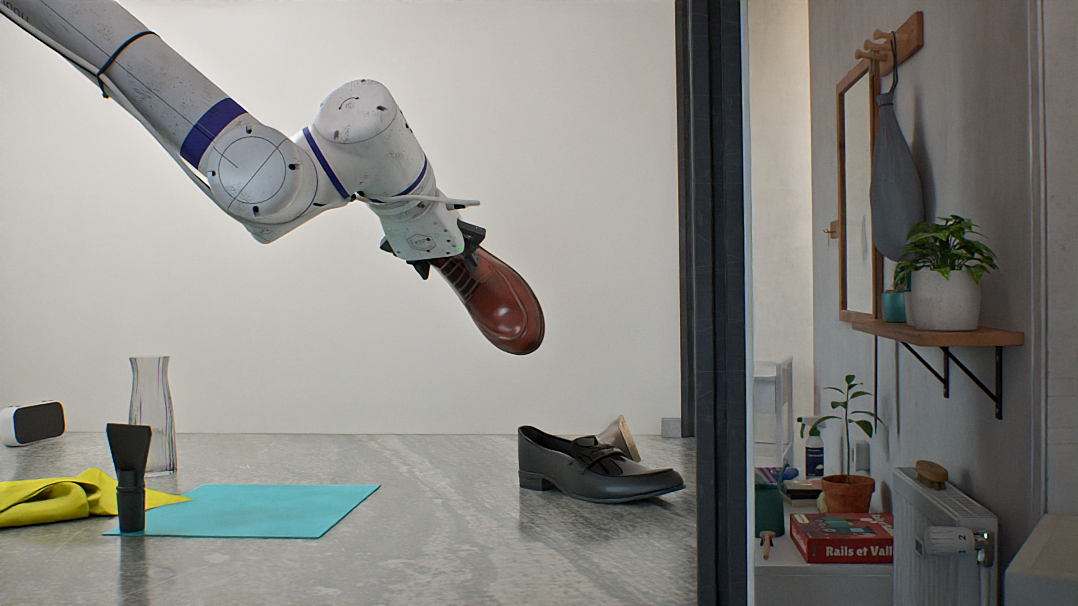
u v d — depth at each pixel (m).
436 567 1.173
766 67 4.359
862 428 2.738
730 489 0.832
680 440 2.056
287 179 1.083
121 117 2.264
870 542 2.300
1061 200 1.551
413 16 2.173
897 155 2.213
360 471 1.778
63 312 2.295
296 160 1.087
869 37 2.759
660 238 2.122
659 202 2.120
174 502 1.523
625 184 2.128
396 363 2.201
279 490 1.613
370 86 1.243
